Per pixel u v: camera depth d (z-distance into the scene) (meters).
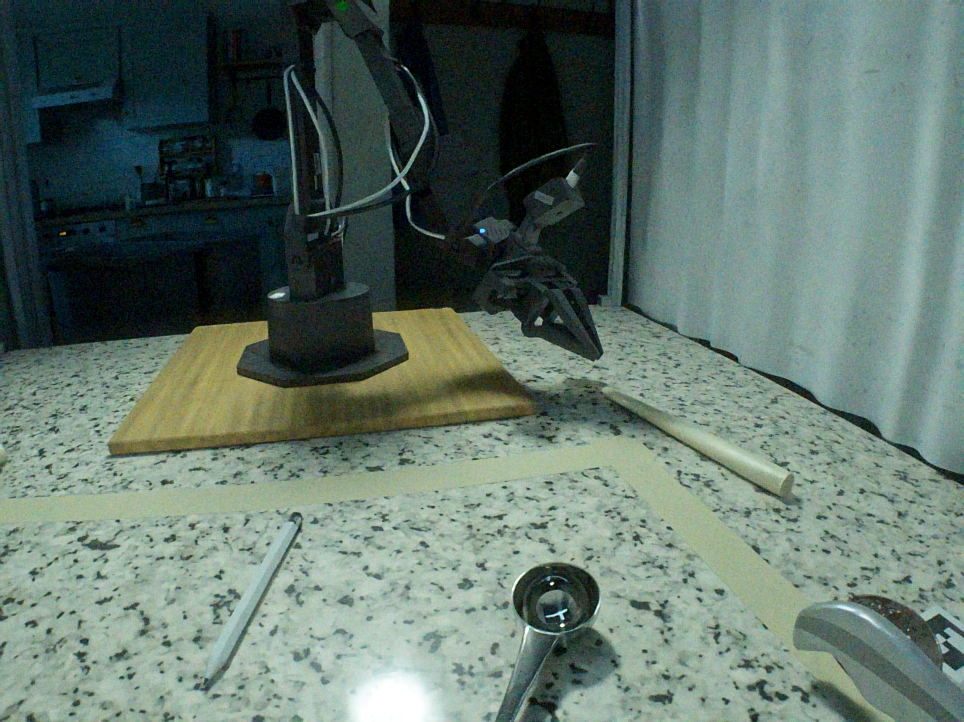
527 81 2.122
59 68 2.977
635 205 0.968
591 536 0.372
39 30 2.846
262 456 0.475
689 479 0.439
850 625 0.210
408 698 0.245
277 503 0.406
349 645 0.277
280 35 3.592
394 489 0.430
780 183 0.607
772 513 0.387
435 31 2.018
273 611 0.298
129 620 0.276
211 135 3.676
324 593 0.316
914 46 0.411
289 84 0.540
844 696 0.224
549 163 2.188
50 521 0.356
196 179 3.750
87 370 0.678
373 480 0.442
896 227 0.473
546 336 0.551
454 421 0.540
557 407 0.580
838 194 0.541
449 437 0.516
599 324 0.887
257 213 3.431
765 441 0.498
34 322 1.276
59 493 0.393
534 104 2.164
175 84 3.244
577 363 0.710
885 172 0.469
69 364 0.701
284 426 0.501
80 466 0.438
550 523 0.388
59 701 0.214
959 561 0.306
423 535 0.374
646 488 0.428
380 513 0.398
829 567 0.322
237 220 3.411
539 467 0.463
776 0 0.553
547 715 0.236
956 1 0.353
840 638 0.213
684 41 0.749
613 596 0.315
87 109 3.305
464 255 0.593
